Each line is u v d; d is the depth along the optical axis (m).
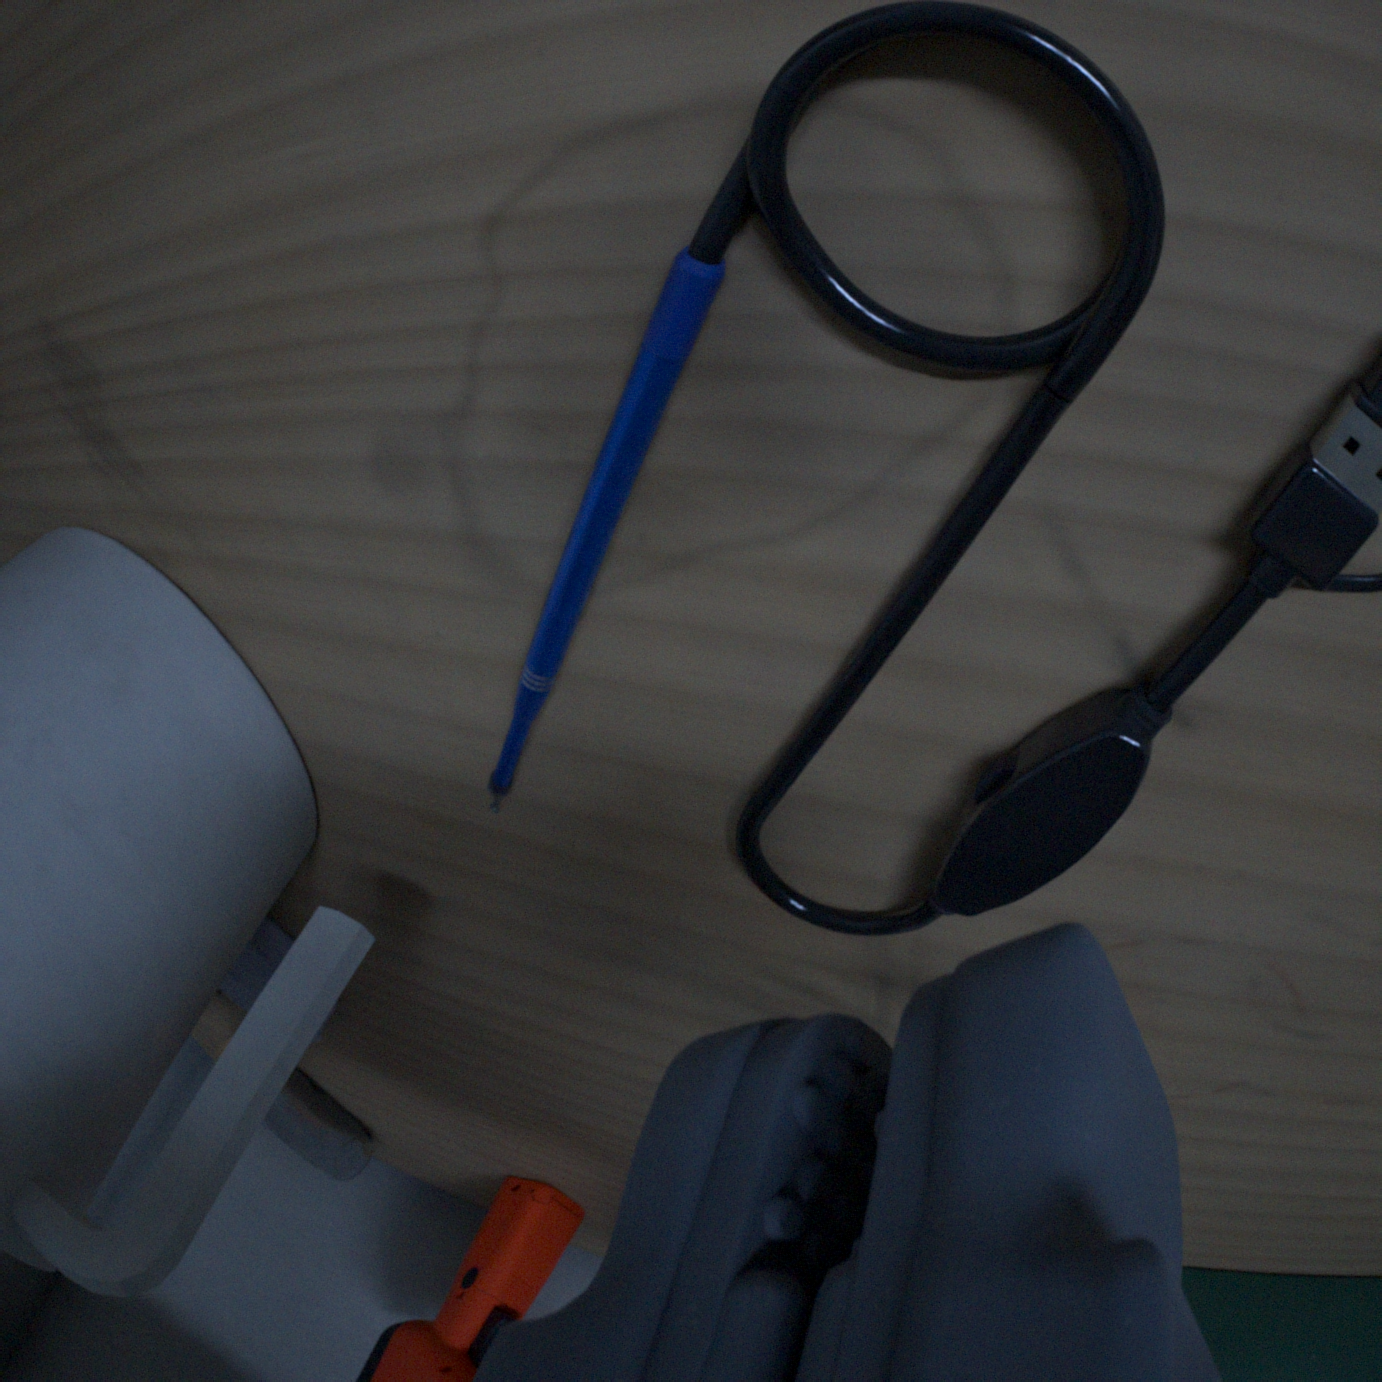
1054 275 0.109
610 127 0.117
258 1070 0.186
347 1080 0.448
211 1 0.118
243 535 0.203
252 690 0.232
